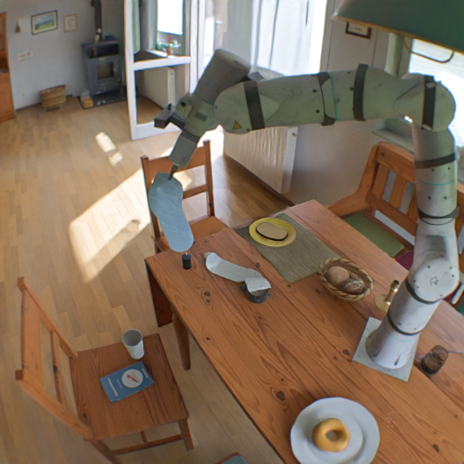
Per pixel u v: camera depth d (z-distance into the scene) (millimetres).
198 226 1896
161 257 1292
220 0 5767
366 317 1094
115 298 2046
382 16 437
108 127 4307
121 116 4654
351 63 1935
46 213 2717
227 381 898
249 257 1316
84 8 4806
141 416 1047
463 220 1519
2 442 1148
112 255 2357
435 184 684
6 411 1305
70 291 2054
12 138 4117
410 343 872
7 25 4135
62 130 4264
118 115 4692
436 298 733
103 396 1090
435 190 691
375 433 740
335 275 1169
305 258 1321
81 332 1812
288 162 2653
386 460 686
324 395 865
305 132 2519
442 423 751
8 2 3880
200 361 1739
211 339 1012
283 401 851
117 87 5480
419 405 813
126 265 2287
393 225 2064
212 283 1200
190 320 1065
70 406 1427
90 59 4966
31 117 4811
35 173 3285
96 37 4848
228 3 2544
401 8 413
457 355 943
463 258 1562
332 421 751
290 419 806
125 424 1013
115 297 2052
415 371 911
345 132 2184
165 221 1021
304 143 2568
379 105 588
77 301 1994
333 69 2077
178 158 856
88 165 3429
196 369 1697
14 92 4917
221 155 3681
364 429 759
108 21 5207
